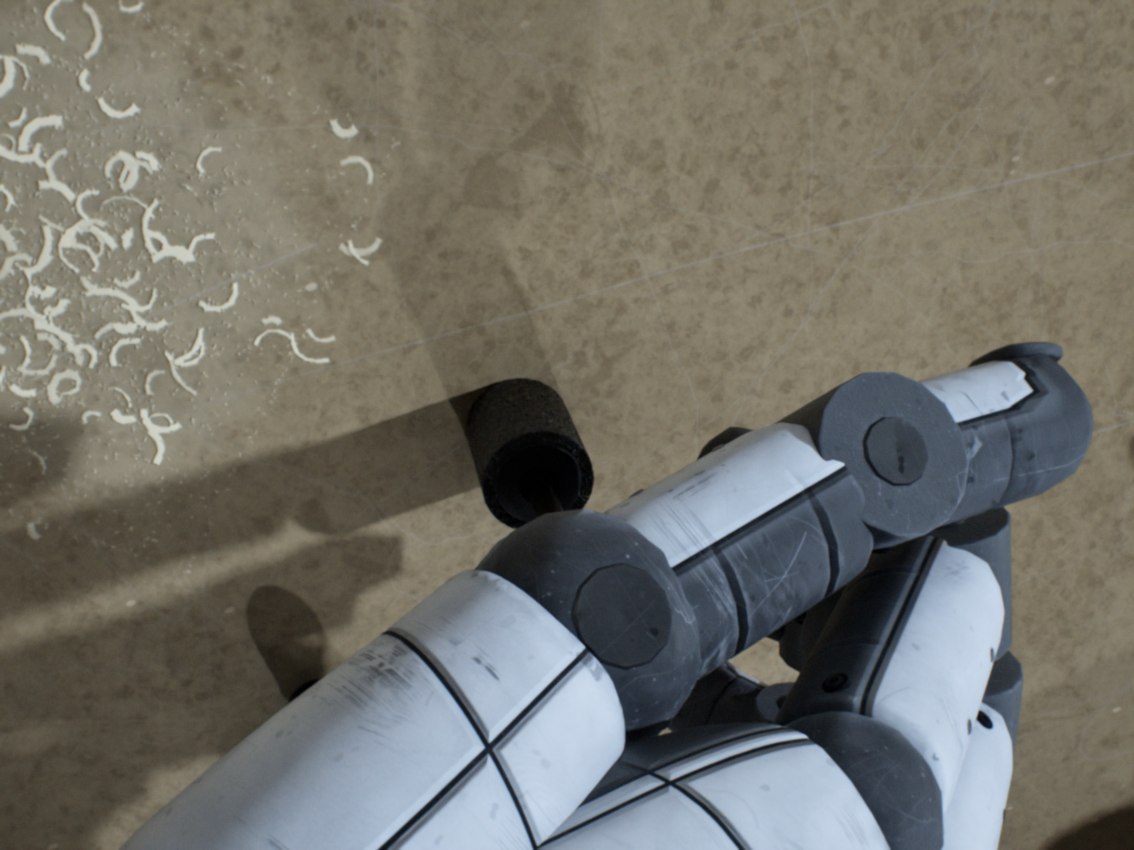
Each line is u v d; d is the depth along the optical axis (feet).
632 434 1.112
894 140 1.047
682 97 1.002
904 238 1.084
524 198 1.011
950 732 0.570
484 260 1.025
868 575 0.667
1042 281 1.123
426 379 1.057
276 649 1.134
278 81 0.944
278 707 1.158
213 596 1.102
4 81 0.910
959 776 0.673
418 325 1.037
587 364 1.078
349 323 1.026
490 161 0.995
